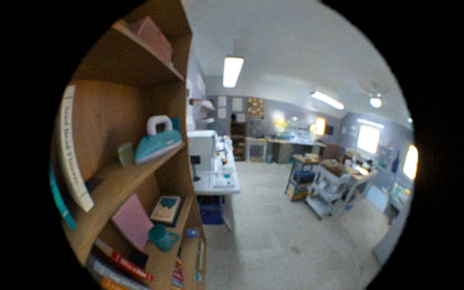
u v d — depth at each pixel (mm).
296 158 1522
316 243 847
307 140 3318
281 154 3076
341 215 1120
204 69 1808
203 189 780
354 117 2469
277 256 820
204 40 832
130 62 128
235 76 1486
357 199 1322
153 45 134
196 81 1519
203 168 1002
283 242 976
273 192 1919
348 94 1415
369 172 899
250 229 1199
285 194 1846
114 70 112
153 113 459
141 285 103
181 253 533
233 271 700
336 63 681
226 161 1112
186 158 574
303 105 3024
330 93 1942
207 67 1725
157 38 128
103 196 106
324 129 3368
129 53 90
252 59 1392
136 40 63
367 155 2062
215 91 2669
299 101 2893
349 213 1088
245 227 1230
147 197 493
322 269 502
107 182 148
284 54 1047
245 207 1575
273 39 747
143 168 235
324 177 1495
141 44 85
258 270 698
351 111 2493
